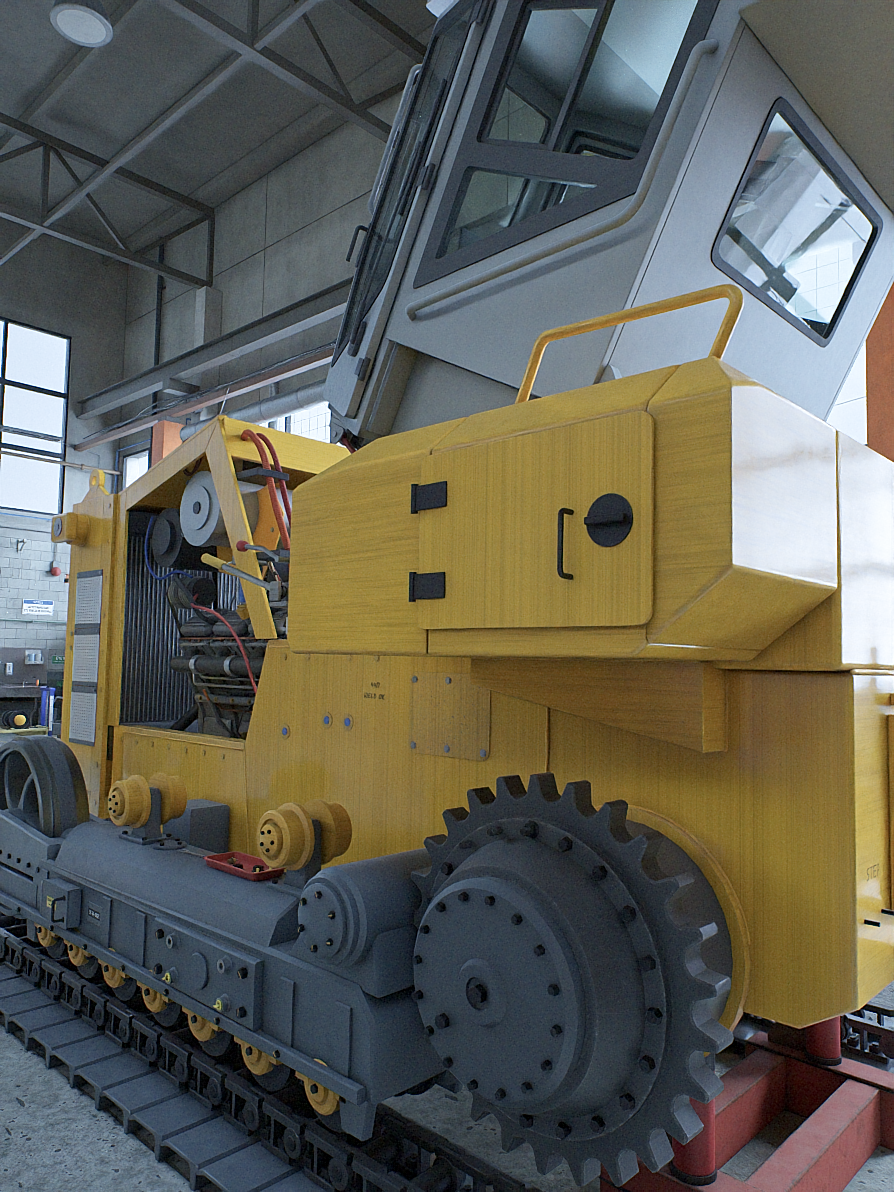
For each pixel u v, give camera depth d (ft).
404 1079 7.142
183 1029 9.982
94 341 60.034
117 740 14.160
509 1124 6.514
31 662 55.754
